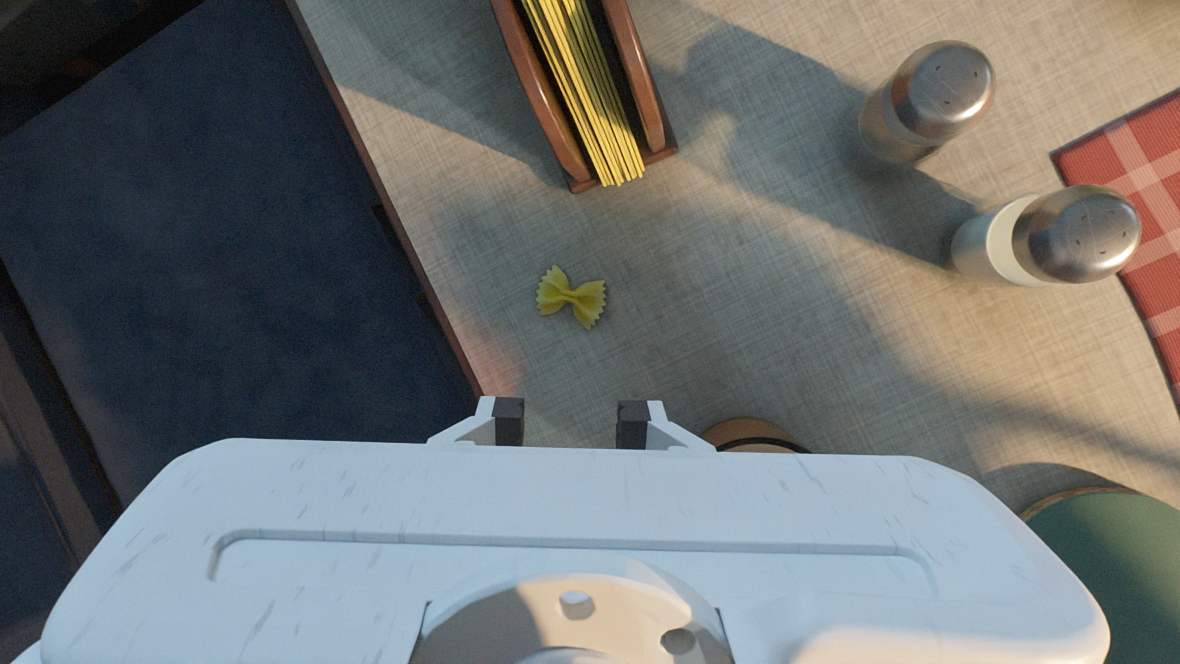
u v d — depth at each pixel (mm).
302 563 127
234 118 709
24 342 910
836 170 319
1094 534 300
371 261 708
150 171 736
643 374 344
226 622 109
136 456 770
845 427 328
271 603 114
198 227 728
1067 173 301
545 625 108
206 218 725
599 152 310
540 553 110
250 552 130
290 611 112
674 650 111
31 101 1166
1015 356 311
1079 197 227
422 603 115
